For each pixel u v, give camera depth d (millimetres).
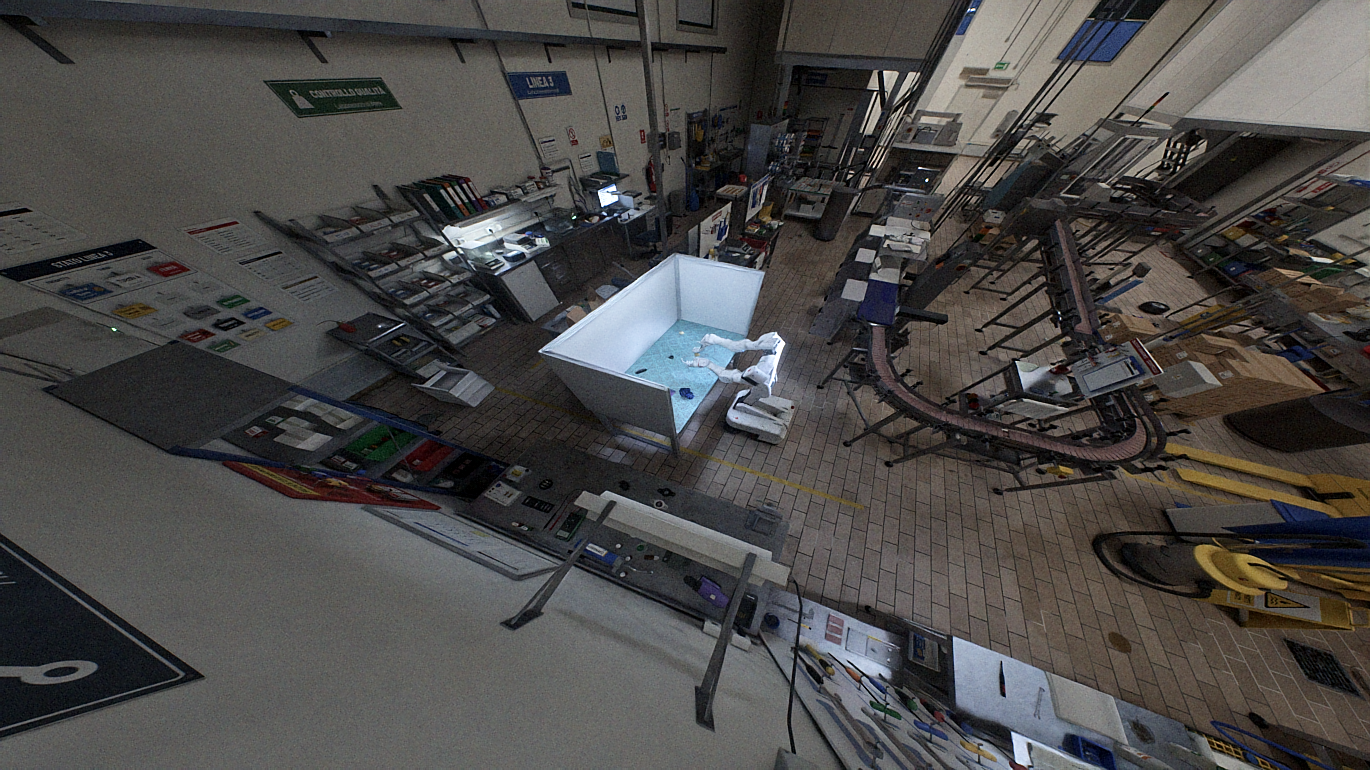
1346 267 4215
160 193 1729
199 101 1712
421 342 2925
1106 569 2254
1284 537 1753
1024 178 6232
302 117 2028
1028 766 839
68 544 445
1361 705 1812
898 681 1408
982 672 1272
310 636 444
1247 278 3962
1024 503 2570
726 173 7632
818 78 6931
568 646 684
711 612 1335
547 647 648
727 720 630
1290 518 1991
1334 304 3241
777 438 2614
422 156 2649
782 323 4152
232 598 460
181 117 1688
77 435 811
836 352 3789
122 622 359
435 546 986
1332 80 4367
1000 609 2062
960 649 1319
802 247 5816
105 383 1087
